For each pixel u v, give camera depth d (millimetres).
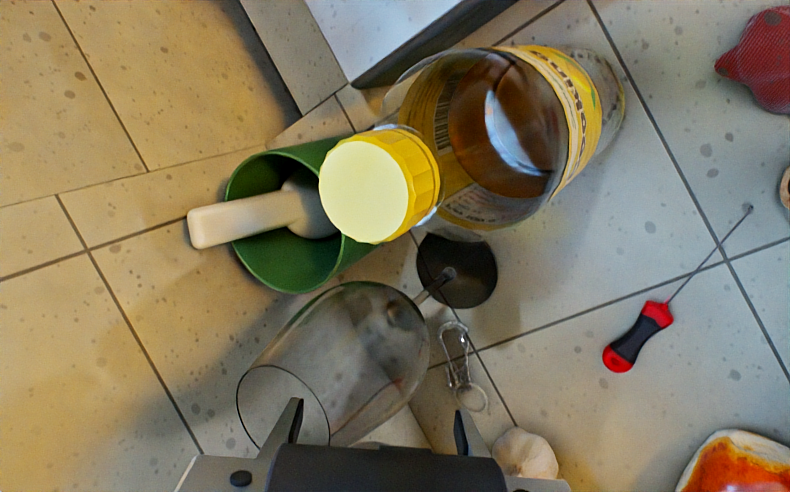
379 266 527
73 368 342
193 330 411
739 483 388
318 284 400
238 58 565
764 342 405
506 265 473
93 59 438
